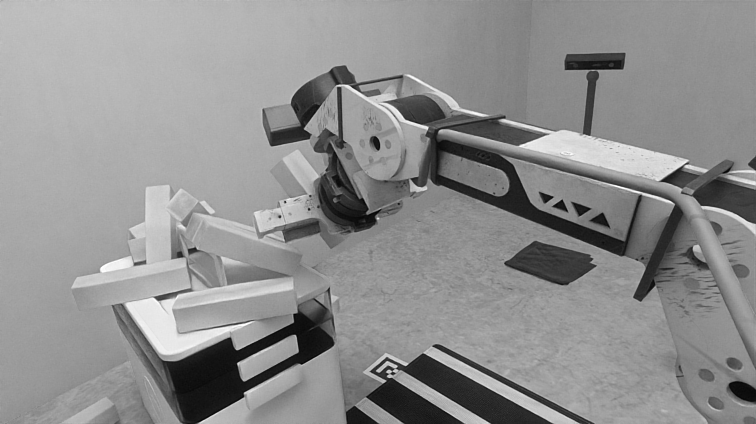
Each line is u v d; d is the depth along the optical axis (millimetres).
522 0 1738
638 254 227
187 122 899
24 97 706
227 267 613
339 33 1129
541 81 1868
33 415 717
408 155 324
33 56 704
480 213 1342
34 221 748
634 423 632
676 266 211
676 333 220
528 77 1898
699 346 214
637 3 1570
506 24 1689
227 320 482
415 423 653
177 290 563
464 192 292
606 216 228
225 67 932
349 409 684
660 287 220
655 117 1641
